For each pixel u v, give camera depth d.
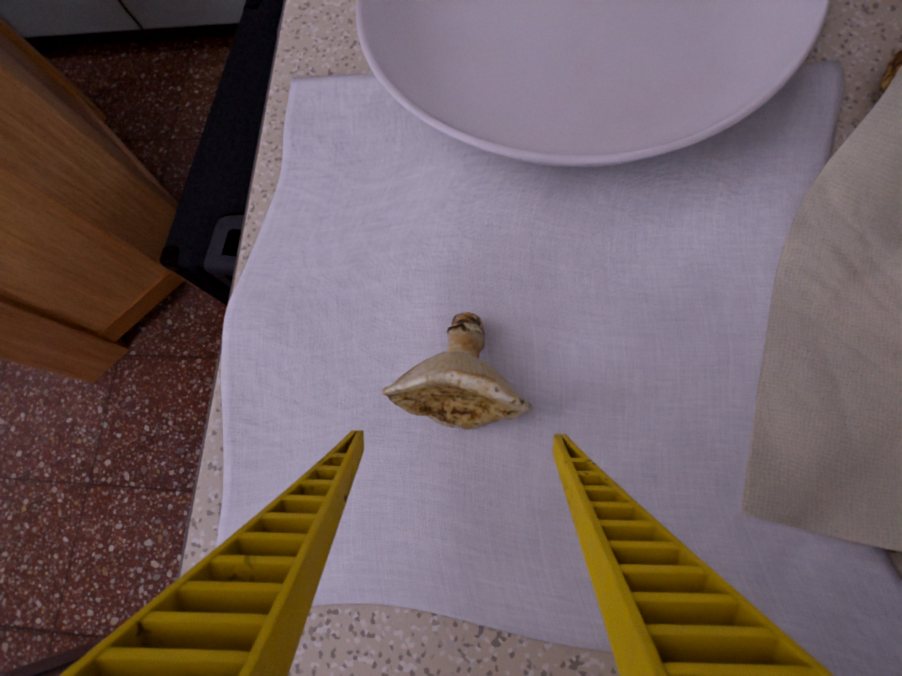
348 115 0.316
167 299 1.323
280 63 0.335
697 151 0.280
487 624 0.232
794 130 0.275
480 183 0.291
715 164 0.276
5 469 1.256
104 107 1.525
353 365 0.273
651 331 0.257
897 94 0.224
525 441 0.251
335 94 0.320
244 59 0.942
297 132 0.315
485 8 0.312
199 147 0.902
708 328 0.254
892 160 0.239
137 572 1.147
